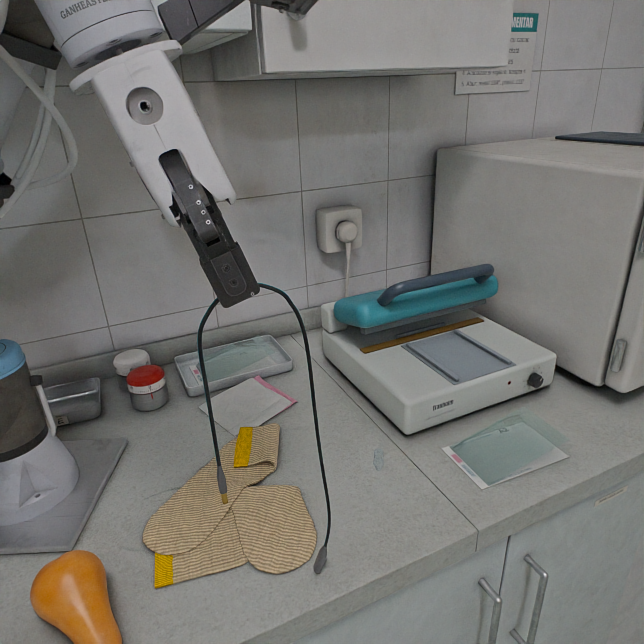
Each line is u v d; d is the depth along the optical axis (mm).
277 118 908
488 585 648
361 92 959
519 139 1166
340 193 1018
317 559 534
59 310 868
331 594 520
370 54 670
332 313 901
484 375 768
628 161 774
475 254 1005
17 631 497
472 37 726
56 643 484
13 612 516
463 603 662
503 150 961
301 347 1025
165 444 755
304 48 631
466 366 791
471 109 1080
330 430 771
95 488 663
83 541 595
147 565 561
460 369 783
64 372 901
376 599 549
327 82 923
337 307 868
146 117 300
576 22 1114
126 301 912
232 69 734
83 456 723
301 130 935
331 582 533
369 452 721
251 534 585
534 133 1179
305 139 945
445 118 1060
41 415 631
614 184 709
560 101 1177
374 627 591
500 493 639
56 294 857
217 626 494
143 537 590
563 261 816
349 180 1016
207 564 554
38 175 782
